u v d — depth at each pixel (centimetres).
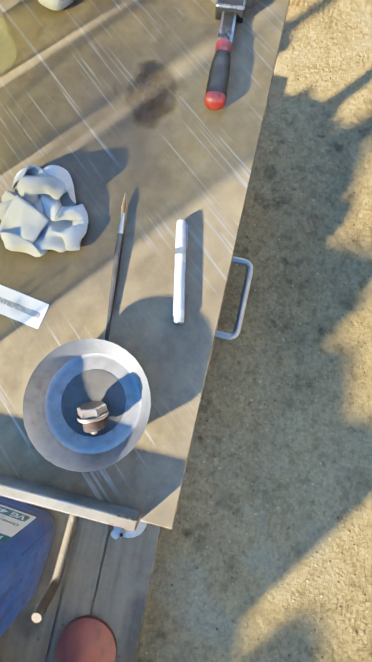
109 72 56.8
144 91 56.1
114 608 101.0
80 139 54.6
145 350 48.5
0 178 53.6
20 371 48.2
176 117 55.1
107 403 46.3
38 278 50.6
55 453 43.6
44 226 49.8
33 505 106.3
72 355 46.7
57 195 49.0
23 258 51.2
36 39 58.1
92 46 57.7
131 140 54.5
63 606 101.2
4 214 48.8
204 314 49.3
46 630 100.2
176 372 47.9
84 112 55.5
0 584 73.9
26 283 50.5
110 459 43.1
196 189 52.8
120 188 53.0
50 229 50.2
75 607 101.2
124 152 54.1
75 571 102.9
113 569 102.8
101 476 45.6
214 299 49.7
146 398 44.5
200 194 52.7
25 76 56.8
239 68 56.6
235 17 56.5
